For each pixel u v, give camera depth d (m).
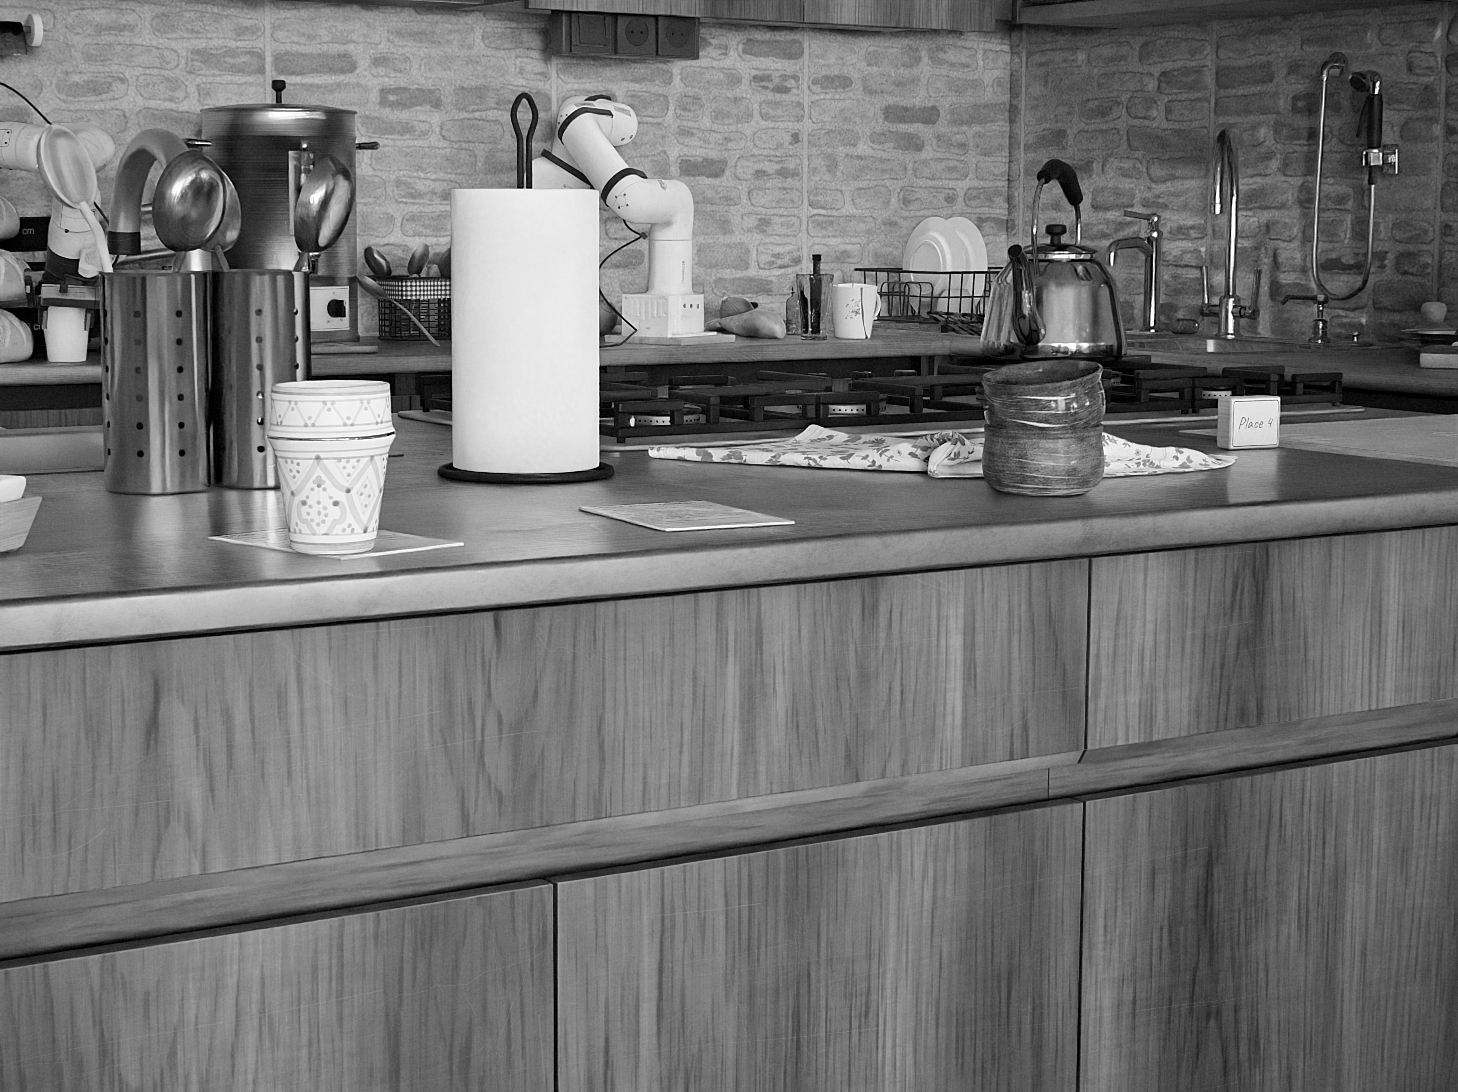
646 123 5.171
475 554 1.694
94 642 1.519
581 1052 1.756
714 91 5.251
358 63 4.825
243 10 4.692
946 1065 1.932
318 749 1.625
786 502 2.001
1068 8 5.045
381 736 1.647
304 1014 1.639
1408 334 4.721
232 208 2.143
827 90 5.393
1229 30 5.071
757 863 1.817
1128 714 1.992
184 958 1.591
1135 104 5.306
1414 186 4.691
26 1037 1.542
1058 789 2.020
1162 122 5.251
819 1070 1.868
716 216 5.281
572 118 4.634
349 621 1.635
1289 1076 2.133
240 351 2.056
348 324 4.470
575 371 2.139
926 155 5.556
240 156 4.358
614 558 1.704
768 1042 1.840
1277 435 2.473
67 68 4.530
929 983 1.914
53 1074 1.553
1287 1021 2.124
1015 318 3.001
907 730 1.877
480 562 1.656
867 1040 1.888
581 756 1.730
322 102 4.791
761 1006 1.833
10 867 1.525
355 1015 1.659
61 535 1.779
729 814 1.853
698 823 1.840
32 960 1.547
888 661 1.860
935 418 2.619
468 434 2.145
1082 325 3.029
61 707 1.531
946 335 4.992
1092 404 2.038
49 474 2.174
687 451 2.311
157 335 2.010
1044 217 5.588
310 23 4.761
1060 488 2.038
